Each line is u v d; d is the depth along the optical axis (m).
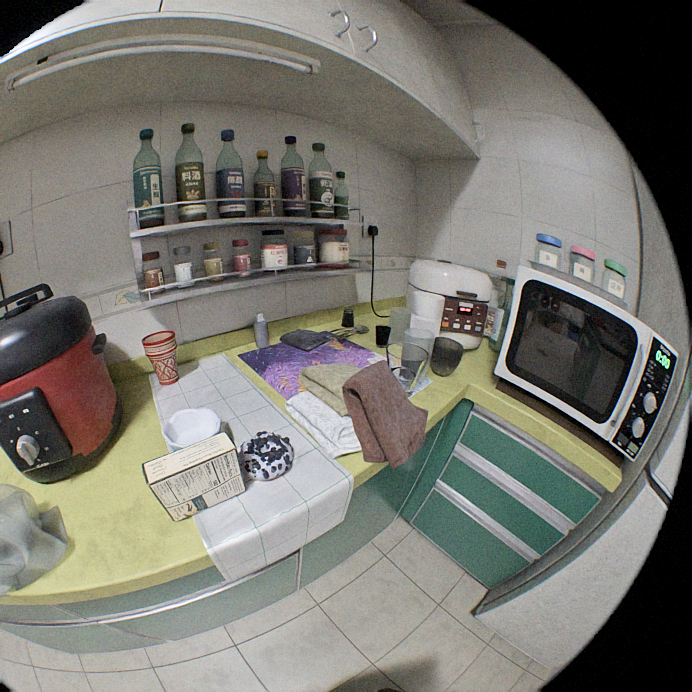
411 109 0.374
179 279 0.532
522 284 0.332
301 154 0.591
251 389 0.543
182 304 0.630
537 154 0.312
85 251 0.444
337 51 0.196
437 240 0.909
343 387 0.373
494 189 0.568
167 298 0.499
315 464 0.356
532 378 0.359
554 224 0.411
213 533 0.262
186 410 0.400
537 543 0.327
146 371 0.632
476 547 0.534
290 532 0.302
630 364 0.122
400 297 1.065
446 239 0.868
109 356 0.576
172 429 0.379
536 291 0.307
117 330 0.564
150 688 0.272
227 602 0.411
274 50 0.196
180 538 0.254
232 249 0.635
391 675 0.325
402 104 0.361
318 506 0.307
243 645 0.503
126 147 0.374
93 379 0.354
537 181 0.385
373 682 0.317
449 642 0.366
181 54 0.178
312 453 0.375
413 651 0.389
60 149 0.282
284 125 0.521
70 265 0.437
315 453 0.375
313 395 0.451
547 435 0.329
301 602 0.654
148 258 0.472
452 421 0.596
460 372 0.551
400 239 0.945
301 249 0.651
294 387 0.538
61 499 0.276
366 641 0.478
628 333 0.119
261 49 0.189
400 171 0.791
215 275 0.534
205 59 0.212
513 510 0.423
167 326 0.632
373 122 0.513
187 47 0.146
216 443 0.281
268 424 0.442
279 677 0.386
